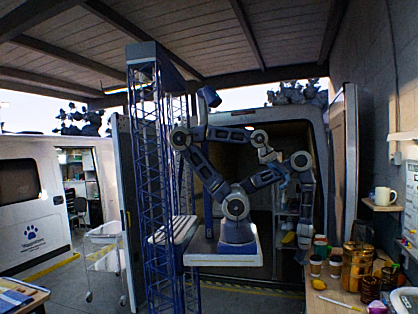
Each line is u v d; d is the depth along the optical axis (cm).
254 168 650.5
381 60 144.4
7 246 304.9
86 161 547.8
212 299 267.0
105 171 508.9
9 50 267.0
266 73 401.7
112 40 283.4
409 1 90.9
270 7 231.0
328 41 284.2
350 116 156.4
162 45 307.6
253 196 661.7
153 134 278.0
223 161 528.3
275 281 293.9
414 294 39.4
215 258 101.7
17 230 319.3
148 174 100.5
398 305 36.3
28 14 166.0
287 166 118.2
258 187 124.3
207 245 113.3
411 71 104.9
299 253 123.5
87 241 485.0
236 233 101.0
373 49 157.3
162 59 95.6
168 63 104.1
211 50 335.2
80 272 347.0
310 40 308.7
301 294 263.2
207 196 119.8
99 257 400.8
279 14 244.5
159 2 215.6
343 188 168.1
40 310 124.1
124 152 229.8
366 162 194.1
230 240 102.2
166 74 109.5
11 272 306.0
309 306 103.0
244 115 297.4
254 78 409.5
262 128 368.9
